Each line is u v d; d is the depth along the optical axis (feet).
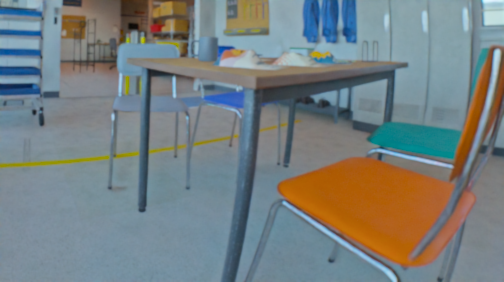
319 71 2.073
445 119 4.447
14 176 4.627
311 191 1.711
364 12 6.902
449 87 4.448
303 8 10.045
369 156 2.505
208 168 5.343
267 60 3.807
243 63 2.507
